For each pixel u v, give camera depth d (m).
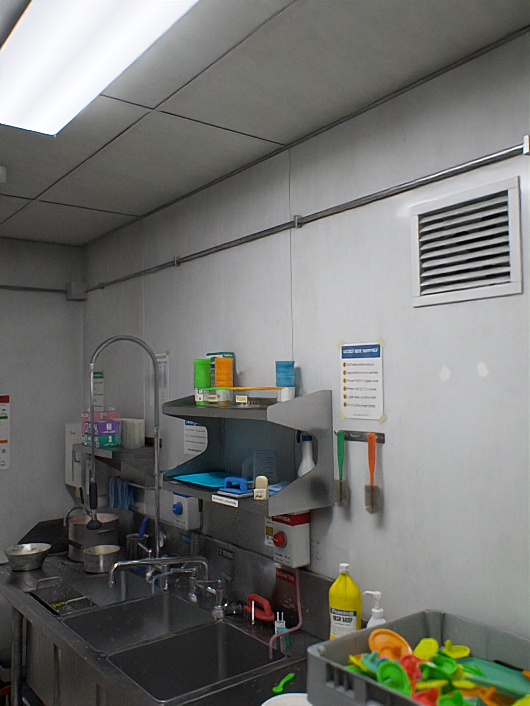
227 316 2.696
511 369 1.639
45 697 2.482
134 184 2.800
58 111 1.862
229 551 2.599
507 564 1.641
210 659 2.286
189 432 2.927
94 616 2.463
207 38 1.628
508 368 1.646
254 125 2.177
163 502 3.119
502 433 1.657
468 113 1.757
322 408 2.141
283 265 2.397
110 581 2.303
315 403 2.123
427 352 1.853
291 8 1.497
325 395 2.152
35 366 3.831
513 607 1.627
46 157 2.459
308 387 2.271
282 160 2.412
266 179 2.491
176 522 2.841
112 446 3.164
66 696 2.304
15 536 3.717
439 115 1.835
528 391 1.601
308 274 2.281
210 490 2.326
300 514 2.217
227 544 2.614
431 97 1.859
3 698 3.332
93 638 2.456
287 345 2.370
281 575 2.327
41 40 1.483
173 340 3.068
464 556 1.744
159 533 2.916
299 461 2.304
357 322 2.081
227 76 1.829
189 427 2.927
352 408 2.090
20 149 2.373
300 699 1.734
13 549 3.145
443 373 1.806
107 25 1.424
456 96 1.790
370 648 1.517
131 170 2.617
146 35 1.465
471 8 1.523
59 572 2.995
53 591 2.772
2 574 2.988
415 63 1.776
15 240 3.799
